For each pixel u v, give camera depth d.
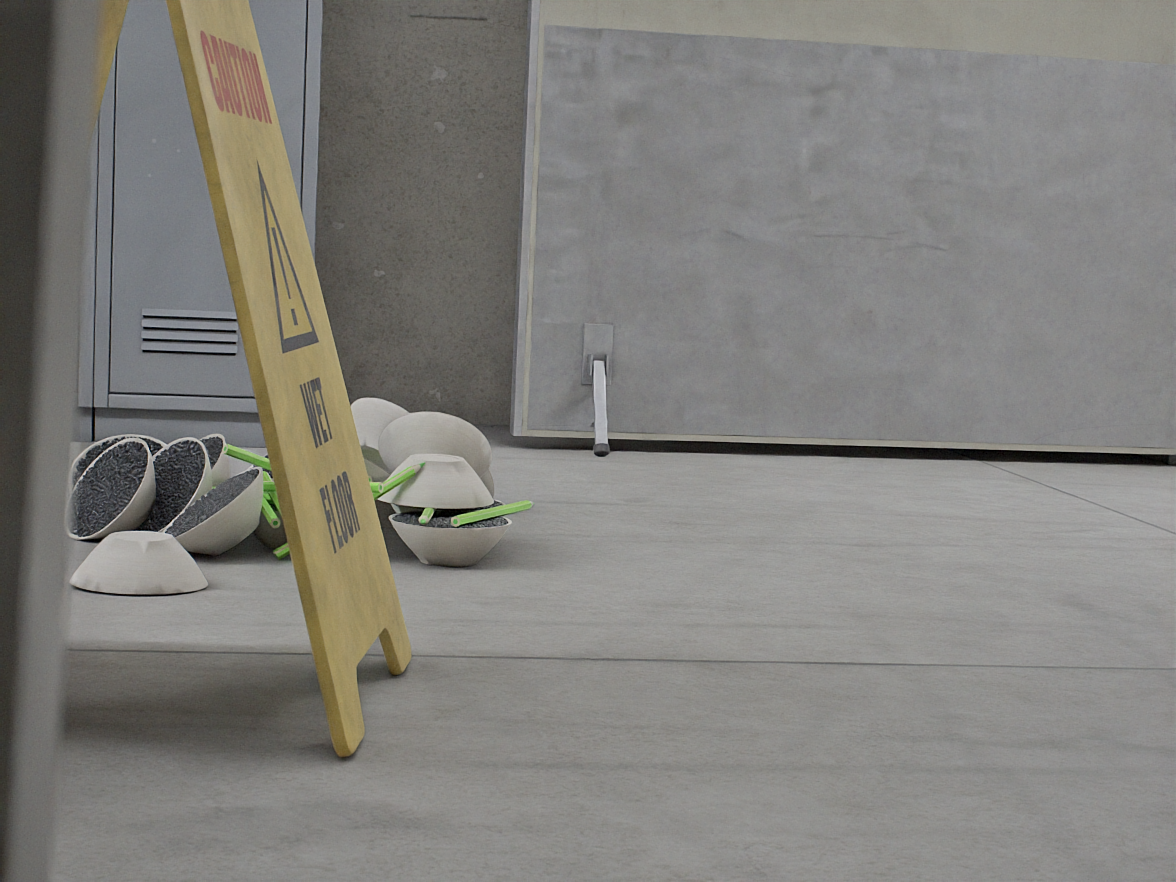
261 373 1.236
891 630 1.744
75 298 0.183
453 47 3.288
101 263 2.813
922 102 3.052
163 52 2.793
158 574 1.752
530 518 2.309
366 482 1.499
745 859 1.086
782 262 3.044
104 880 1.005
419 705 1.397
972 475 2.943
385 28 3.271
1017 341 3.119
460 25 3.285
